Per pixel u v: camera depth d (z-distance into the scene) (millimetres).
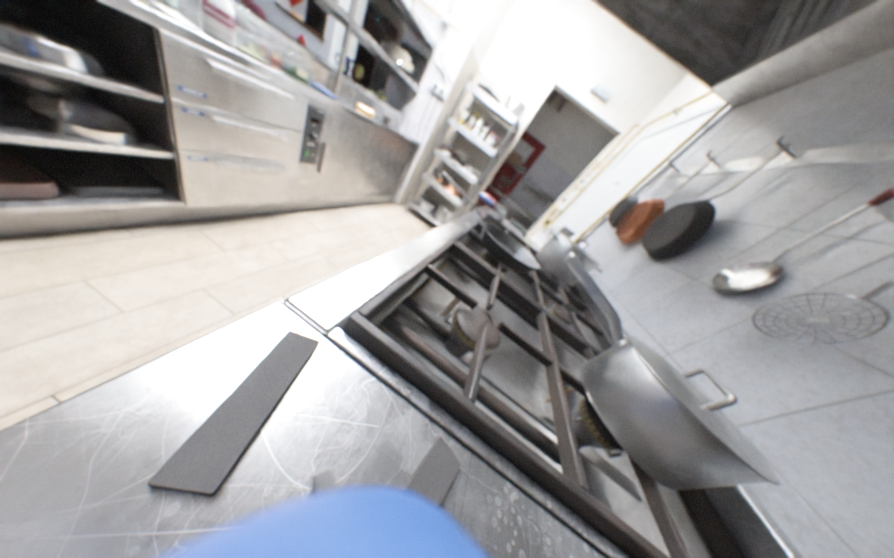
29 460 89
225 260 1075
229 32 797
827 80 702
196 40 733
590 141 4184
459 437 198
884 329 332
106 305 733
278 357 158
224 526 102
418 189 3241
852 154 510
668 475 269
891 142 466
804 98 731
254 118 1006
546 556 168
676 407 257
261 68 916
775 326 423
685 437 250
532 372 756
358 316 209
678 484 270
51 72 590
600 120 2319
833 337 367
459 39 2021
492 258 699
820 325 387
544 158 4542
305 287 1219
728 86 960
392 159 2250
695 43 981
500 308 985
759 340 440
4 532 78
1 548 76
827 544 270
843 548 261
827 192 506
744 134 857
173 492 101
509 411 347
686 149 1141
